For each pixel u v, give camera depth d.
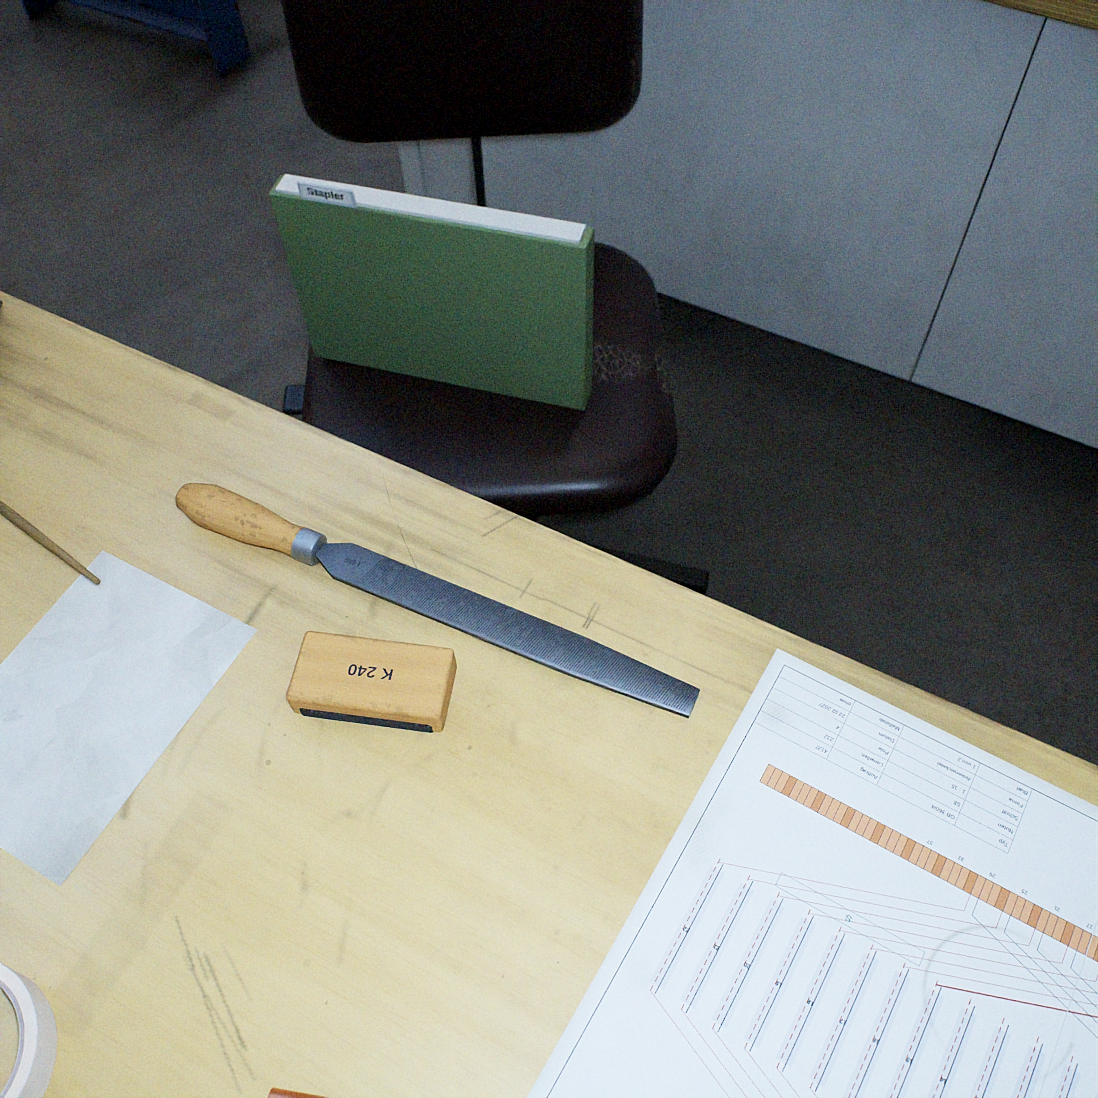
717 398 1.862
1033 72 1.176
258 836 0.581
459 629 0.642
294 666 0.639
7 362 0.785
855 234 1.457
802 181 1.434
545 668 0.634
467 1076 0.513
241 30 2.428
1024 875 0.558
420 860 0.572
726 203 1.525
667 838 0.575
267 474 0.720
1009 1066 0.508
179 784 0.599
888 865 0.563
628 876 0.564
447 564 0.676
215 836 0.582
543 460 1.167
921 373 1.585
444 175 1.762
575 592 0.662
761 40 1.308
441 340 1.170
